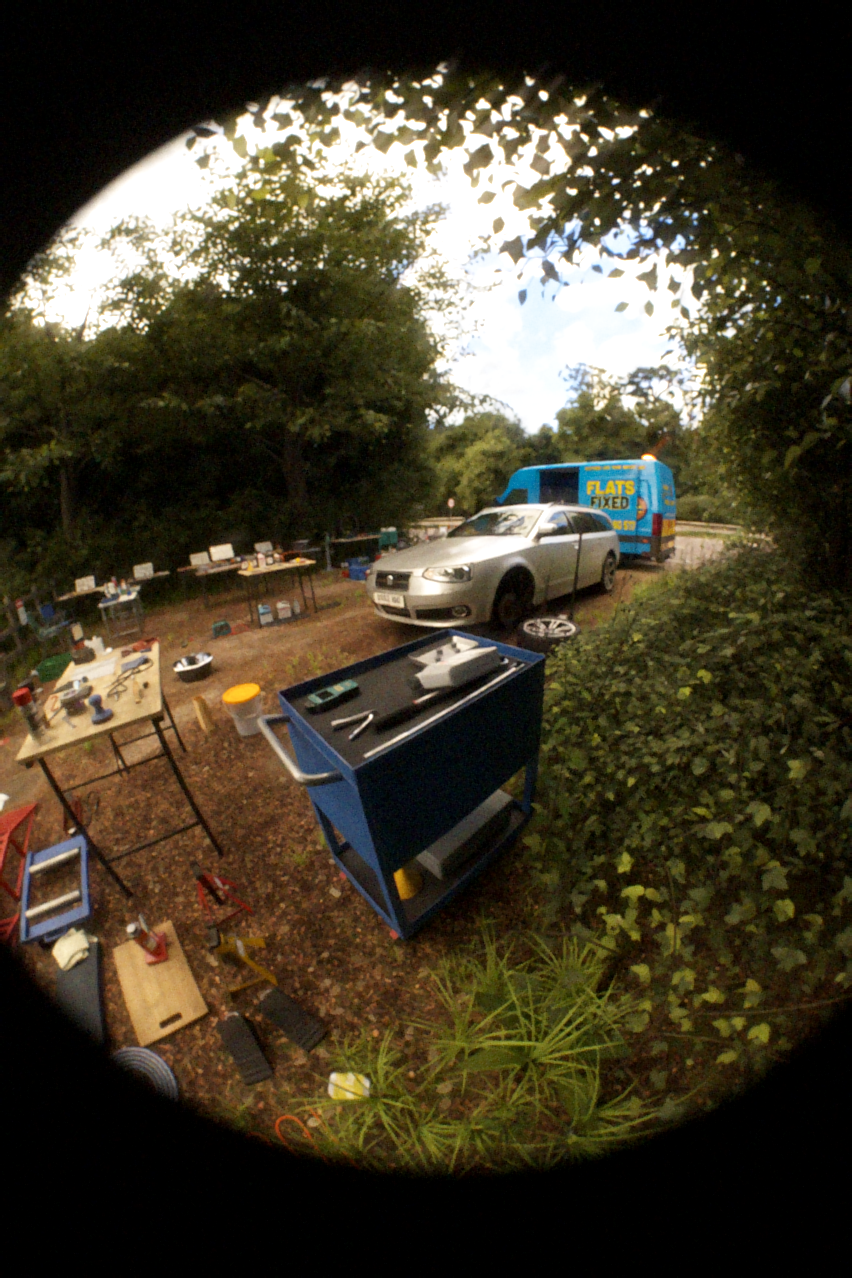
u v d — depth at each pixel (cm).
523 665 108.8
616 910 94.5
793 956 35.7
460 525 507.8
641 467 672.9
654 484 661.3
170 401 485.4
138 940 65.4
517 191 81.1
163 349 533.6
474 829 116.5
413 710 88.1
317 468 1203.8
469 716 87.0
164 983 61.8
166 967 67.7
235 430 830.9
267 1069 45.9
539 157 65.7
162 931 79.4
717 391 197.5
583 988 65.2
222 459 926.1
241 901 104.1
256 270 443.0
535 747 120.0
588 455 3207.8
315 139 74.3
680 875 62.4
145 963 65.8
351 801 70.5
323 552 1024.1
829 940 53.0
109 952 64.0
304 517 966.5
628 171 33.9
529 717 111.4
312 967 83.3
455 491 4200.2
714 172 27.2
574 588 381.6
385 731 82.2
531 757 119.4
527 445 4313.8
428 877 108.1
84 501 716.9
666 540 729.5
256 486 1010.5
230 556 613.8
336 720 83.4
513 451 4129.3
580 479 770.8
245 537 923.0
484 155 66.4
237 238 376.5
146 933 70.0
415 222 405.5
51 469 622.0
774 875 54.1
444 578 322.1
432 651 127.1
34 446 522.5
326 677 105.6
